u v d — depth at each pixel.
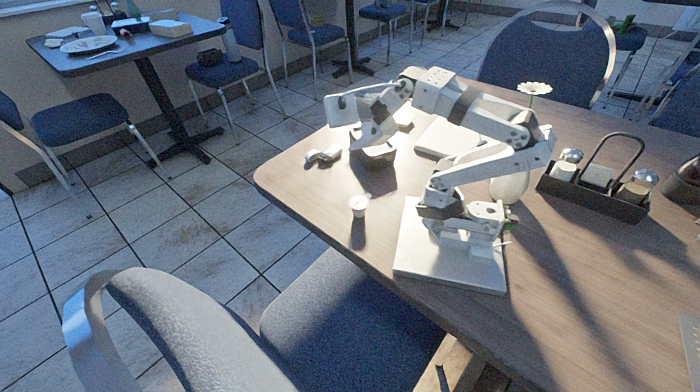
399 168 0.644
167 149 1.958
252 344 0.477
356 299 0.724
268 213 1.586
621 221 0.515
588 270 0.450
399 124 0.761
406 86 0.331
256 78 2.665
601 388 0.341
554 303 0.415
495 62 1.137
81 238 1.513
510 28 1.065
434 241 0.479
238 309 1.206
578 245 0.483
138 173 1.885
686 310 0.401
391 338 0.655
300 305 0.719
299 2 2.004
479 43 3.370
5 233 1.559
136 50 1.310
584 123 0.742
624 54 2.966
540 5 1.005
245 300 1.233
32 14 1.540
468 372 0.961
